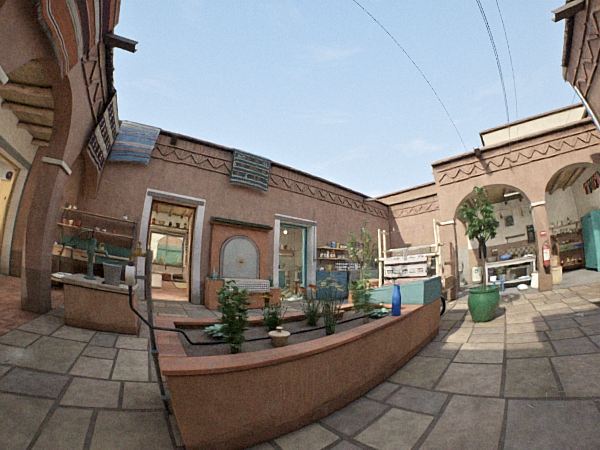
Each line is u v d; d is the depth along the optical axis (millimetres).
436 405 709
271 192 5467
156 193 3565
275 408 646
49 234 1103
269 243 5171
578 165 1791
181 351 617
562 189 3429
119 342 1146
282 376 715
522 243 4570
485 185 3567
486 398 588
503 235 5195
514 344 1038
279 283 8897
